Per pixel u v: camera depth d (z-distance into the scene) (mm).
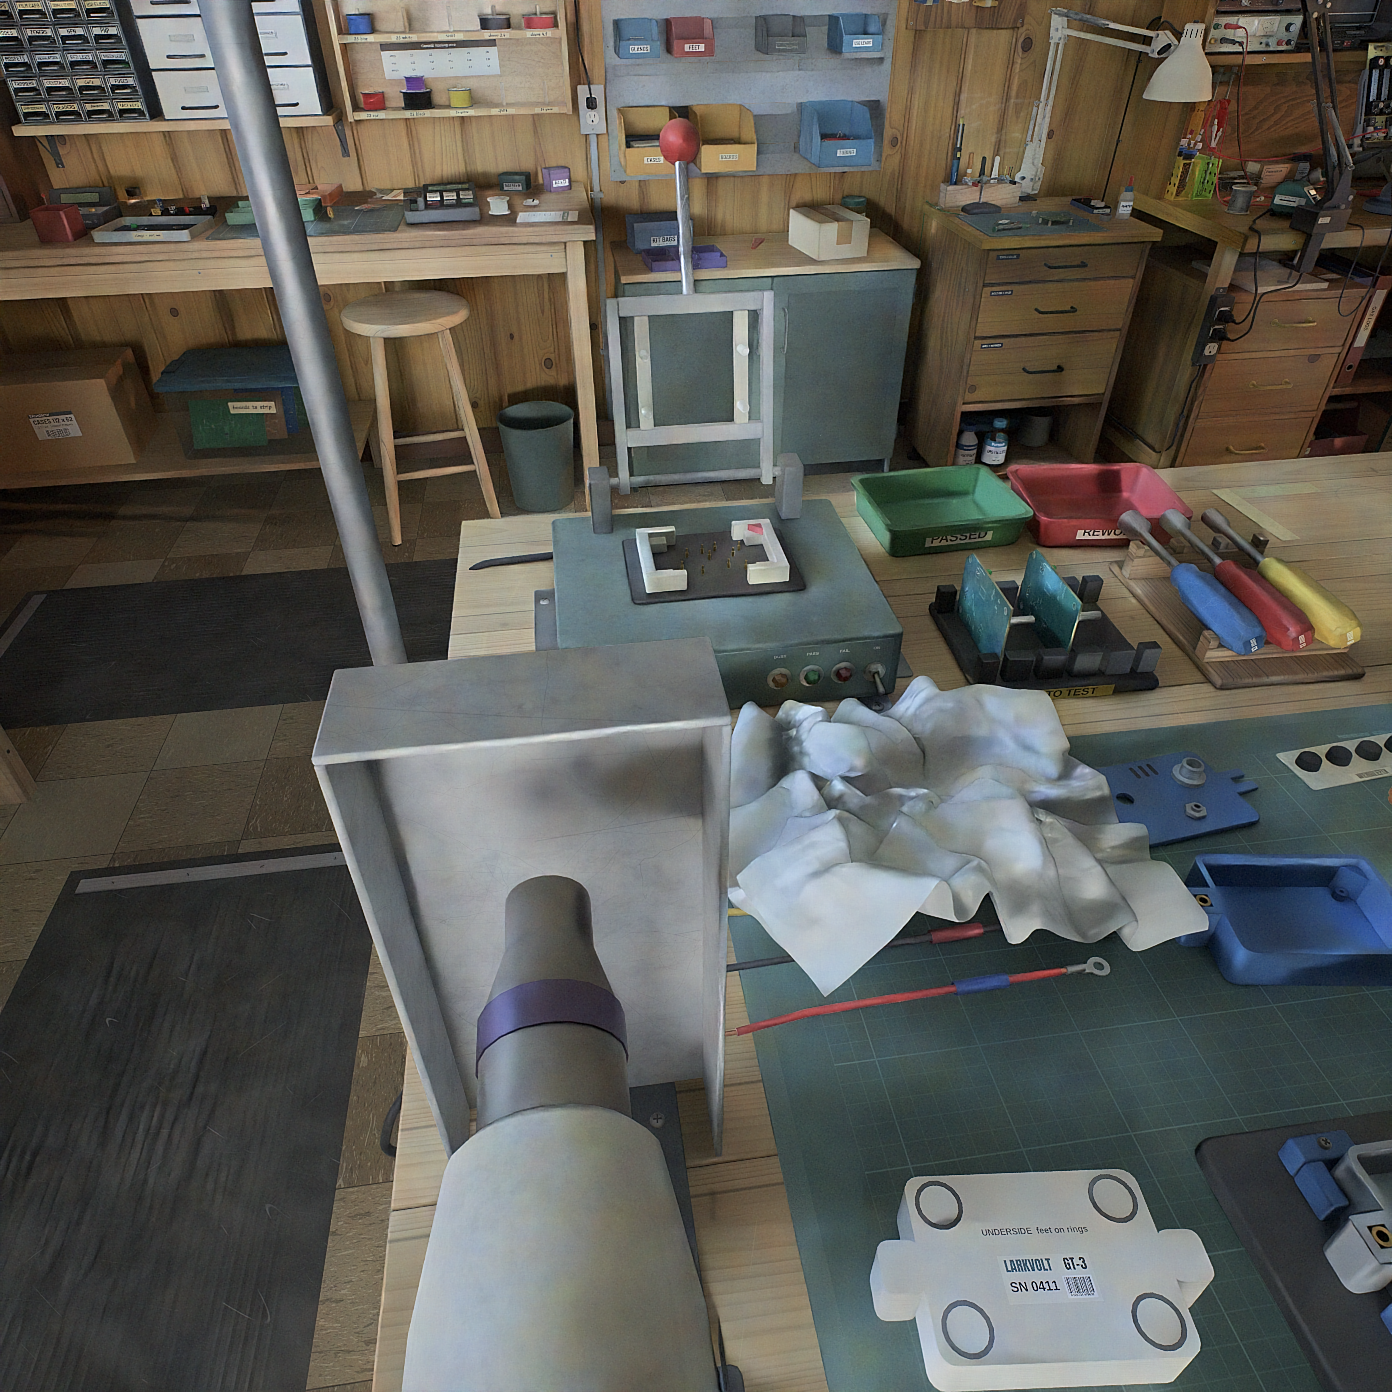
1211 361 2507
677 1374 169
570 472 2815
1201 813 555
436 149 2630
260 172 434
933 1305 340
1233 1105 424
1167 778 582
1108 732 629
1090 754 609
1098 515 864
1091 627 709
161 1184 1284
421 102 2477
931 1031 455
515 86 2556
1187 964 483
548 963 243
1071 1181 374
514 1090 216
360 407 2955
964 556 815
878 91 2680
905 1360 349
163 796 1888
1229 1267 372
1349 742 614
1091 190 2932
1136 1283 345
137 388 2723
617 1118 207
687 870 349
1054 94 2562
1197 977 477
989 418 3010
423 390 3026
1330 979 468
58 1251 1219
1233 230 2327
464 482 3000
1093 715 644
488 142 2637
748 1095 433
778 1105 427
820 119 2691
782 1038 453
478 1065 232
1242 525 851
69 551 2682
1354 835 551
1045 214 2565
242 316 2821
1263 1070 437
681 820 333
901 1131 416
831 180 2814
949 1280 346
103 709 2105
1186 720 638
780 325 2655
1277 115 2693
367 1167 1303
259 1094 1383
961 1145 411
